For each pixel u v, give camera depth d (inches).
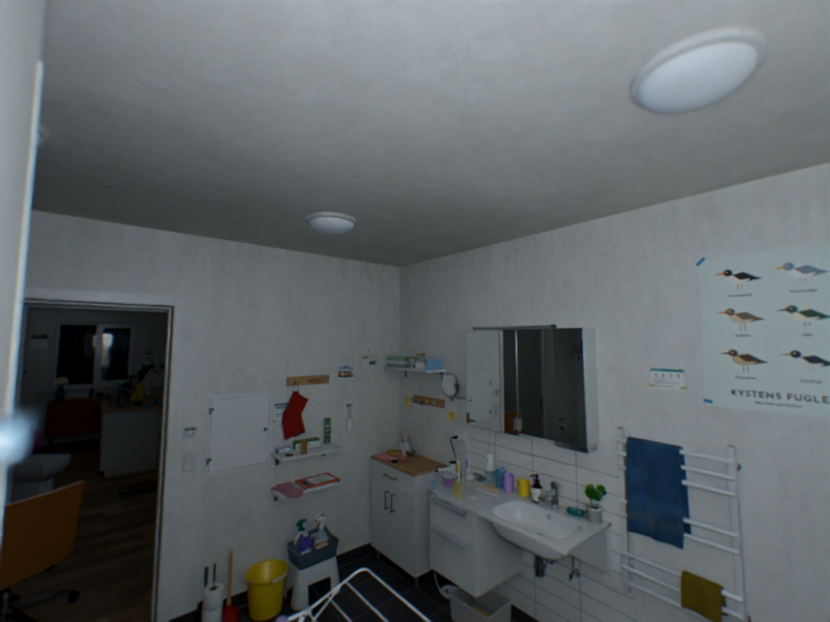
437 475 120.97
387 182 69.92
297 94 45.05
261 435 112.59
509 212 85.99
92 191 74.46
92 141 55.78
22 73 21.30
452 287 126.44
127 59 39.51
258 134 53.79
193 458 101.35
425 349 135.10
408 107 47.50
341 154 59.49
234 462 107.57
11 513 90.82
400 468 120.32
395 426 143.23
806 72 41.18
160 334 316.55
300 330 122.40
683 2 32.73
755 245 68.15
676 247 77.55
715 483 70.62
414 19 34.52
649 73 39.98
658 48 37.86
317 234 104.07
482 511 89.00
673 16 34.14
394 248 119.53
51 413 259.67
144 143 56.31
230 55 38.92
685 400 74.92
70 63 40.10
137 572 121.97
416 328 139.58
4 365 22.05
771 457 65.02
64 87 43.90
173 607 96.82
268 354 115.62
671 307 77.64
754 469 66.59
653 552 77.66
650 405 79.57
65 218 88.61
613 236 87.29
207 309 105.98
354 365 133.92
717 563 69.75
